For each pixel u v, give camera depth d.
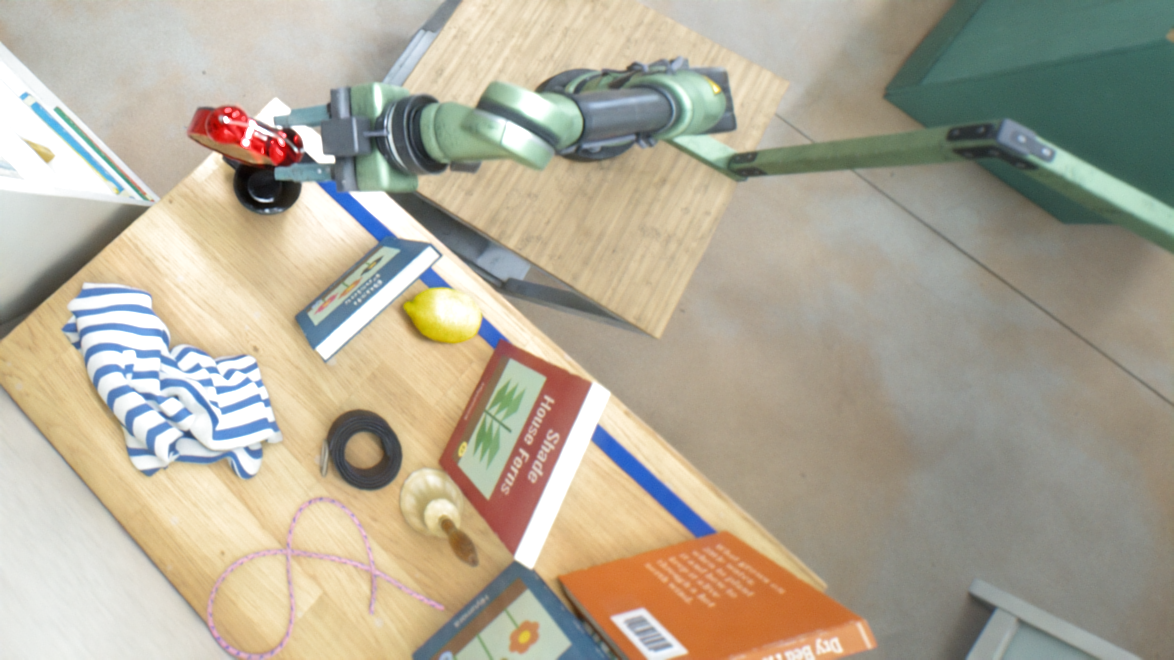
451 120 0.464
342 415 0.875
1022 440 1.566
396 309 0.924
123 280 0.935
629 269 1.042
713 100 0.576
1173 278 1.686
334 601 0.814
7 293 0.858
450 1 1.530
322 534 0.837
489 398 0.839
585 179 1.088
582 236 1.059
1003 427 1.575
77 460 0.862
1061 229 1.724
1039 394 1.598
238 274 0.938
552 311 1.656
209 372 0.861
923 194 1.753
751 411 1.584
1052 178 0.650
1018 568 1.483
